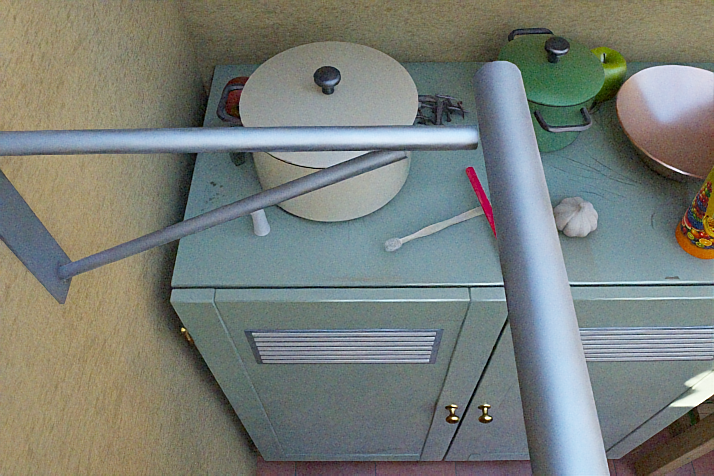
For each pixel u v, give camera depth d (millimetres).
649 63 957
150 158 754
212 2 878
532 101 771
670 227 776
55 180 517
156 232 466
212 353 864
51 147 372
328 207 754
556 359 262
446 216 792
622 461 1467
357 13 894
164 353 803
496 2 876
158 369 778
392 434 1230
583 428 245
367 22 908
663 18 894
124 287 669
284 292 734
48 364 502
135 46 703
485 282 735
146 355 735
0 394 433
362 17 900
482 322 774
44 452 493
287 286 740
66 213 537
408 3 879
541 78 775
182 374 882
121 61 661
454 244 767
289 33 925
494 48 947
